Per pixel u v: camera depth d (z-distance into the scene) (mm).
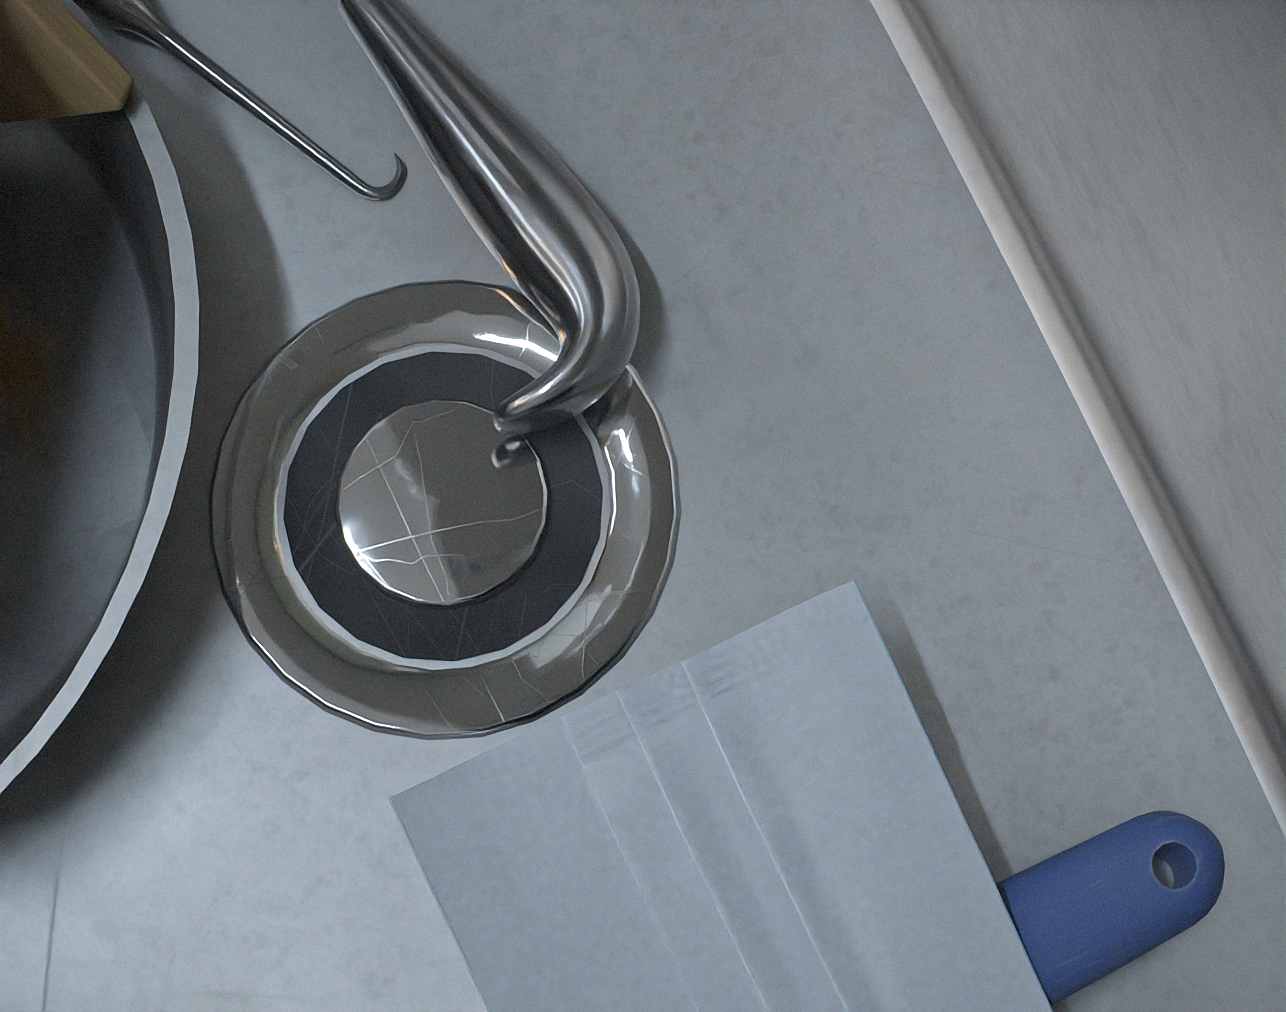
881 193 458
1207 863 410
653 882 387
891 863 397
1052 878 408
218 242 455
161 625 434
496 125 441
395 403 446
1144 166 390
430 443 441
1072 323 447
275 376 446
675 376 448
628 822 388
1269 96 337
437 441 441
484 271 453
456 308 450
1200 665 433
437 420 442
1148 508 439
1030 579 437
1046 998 399
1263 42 333
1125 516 440
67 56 404
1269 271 360
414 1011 415
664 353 449
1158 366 417
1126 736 429
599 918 385
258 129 462
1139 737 429
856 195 458
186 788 426
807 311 451
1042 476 443
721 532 439
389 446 441
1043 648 434
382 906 420
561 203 434
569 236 431
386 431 441
